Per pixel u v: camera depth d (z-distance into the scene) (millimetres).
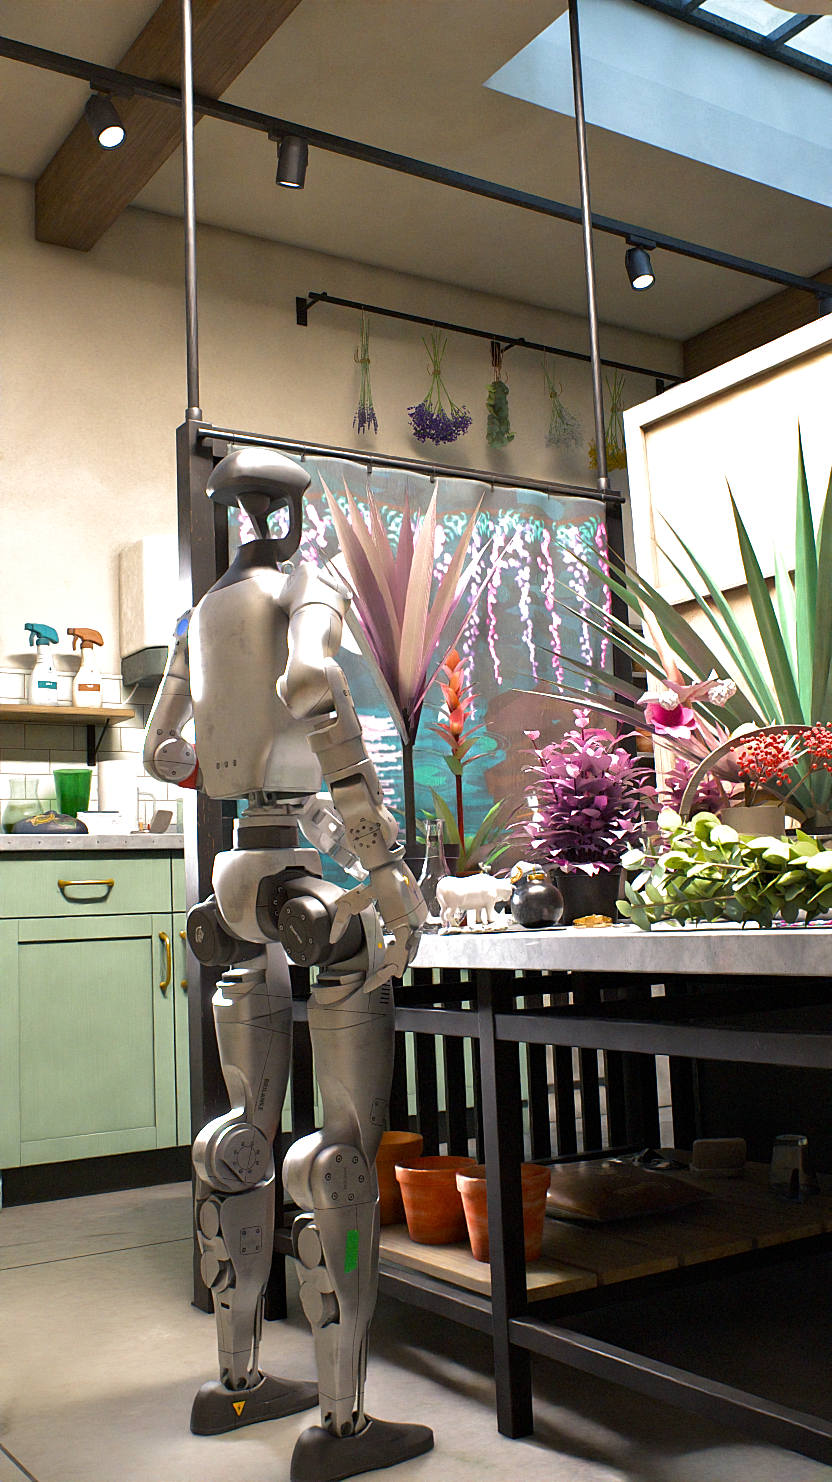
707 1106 2988
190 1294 2536
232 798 1939
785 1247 2126
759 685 2451
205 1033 2466
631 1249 2055
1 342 4274
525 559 2961
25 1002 3413
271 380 4777
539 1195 2015
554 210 4252
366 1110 1757
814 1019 2752
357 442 4935
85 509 4353
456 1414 1877
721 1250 2056
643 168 4470
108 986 3530
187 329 2659
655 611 2214
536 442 5382
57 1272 2733
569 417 5080
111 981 3536
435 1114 2751
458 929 1919
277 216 4686
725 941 1442
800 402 2695
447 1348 2163
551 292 5358
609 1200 2207
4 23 3610
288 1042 1969
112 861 3570
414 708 2470
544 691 2956
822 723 2297
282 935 1790
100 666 4313
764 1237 2106
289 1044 1972
